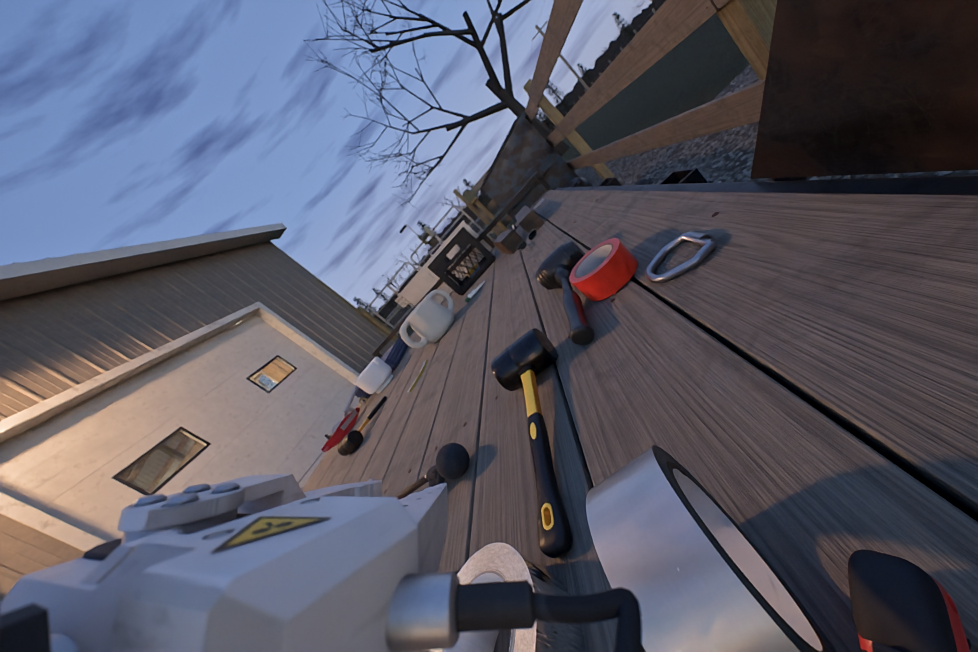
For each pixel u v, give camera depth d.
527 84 2.998
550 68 2.161
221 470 3.327
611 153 2.509
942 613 0.117
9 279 2.849
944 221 0.227
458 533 0.410
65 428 2.761
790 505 0.188
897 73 0.255
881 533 0.156
